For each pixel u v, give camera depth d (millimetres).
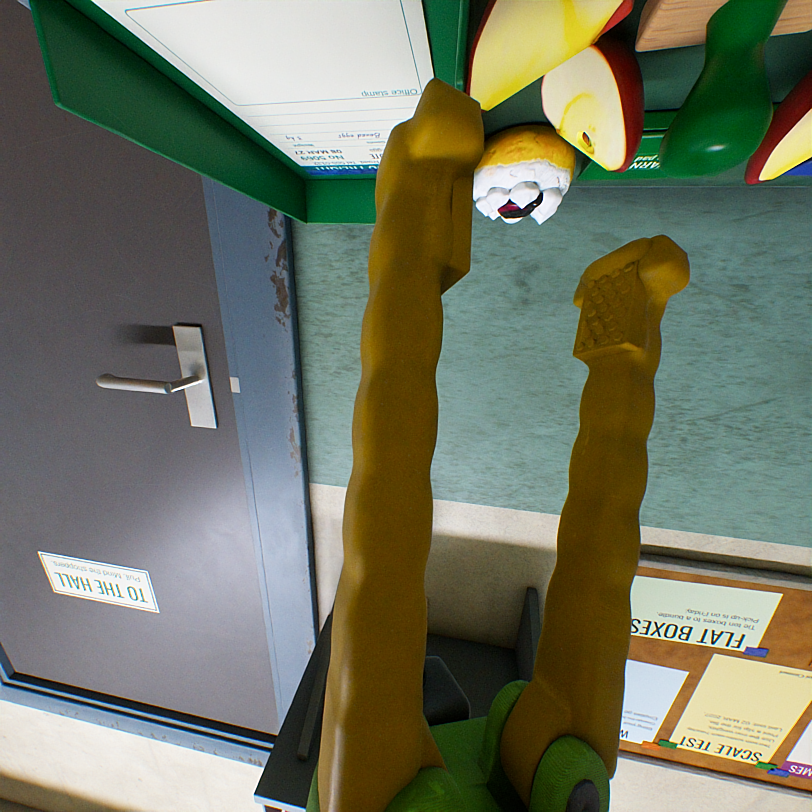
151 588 688
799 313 360
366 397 57
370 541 51
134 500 616
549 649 75
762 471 418
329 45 151
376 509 53
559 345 409
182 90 193
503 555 521
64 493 640
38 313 518
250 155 255
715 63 113
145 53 165
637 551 77
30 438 607
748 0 104
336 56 158
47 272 493
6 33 399
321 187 338
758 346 376
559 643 74
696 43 125
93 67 148
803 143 150
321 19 137
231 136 234
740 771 572
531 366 422
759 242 346
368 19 136
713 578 464
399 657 51
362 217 340
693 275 364
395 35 144
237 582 642
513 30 102
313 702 455
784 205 333
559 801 57
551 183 230
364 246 408
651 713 561
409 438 56
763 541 447
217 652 724
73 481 625
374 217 338
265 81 179
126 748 926
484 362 430
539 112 207
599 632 69
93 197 446
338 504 540
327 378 472
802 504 423
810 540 436
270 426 489
